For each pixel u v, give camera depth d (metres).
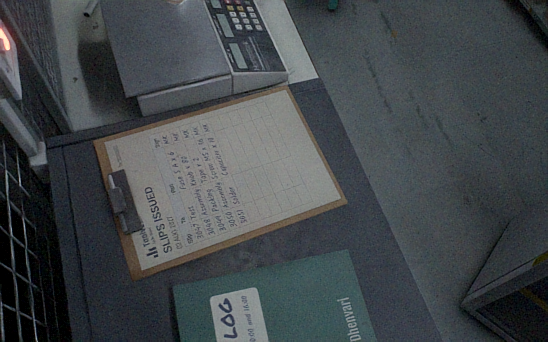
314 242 0.687
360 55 2.370
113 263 0.652
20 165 0.792
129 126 0.754
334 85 2.270
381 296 0.658
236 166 0.730
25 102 2.099
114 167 0.714
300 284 0.645
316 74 1.149
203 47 1.034
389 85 2.295
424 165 2.101
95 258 0.653
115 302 0.628
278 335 0.613
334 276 0.654
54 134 1.031
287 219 0.697
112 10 1.063
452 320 1.794
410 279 0.672
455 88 2.317
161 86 0.979
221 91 1.059
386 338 0.632
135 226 0.671
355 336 0.619
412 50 2.411
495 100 2.301
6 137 0.721
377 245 0.692
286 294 0.638
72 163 0.717
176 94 1.012
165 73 0.994
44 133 2.035
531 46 2.486
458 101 2.281
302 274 0.652
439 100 2.275
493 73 2.380
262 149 0.748
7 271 1.677
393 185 2.043
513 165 2.136
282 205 0.706
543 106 2.306
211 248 0.669
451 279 1.868
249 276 0.645
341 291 0.645
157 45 1.027
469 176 2.092
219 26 1.090
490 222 1.996
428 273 1.873
